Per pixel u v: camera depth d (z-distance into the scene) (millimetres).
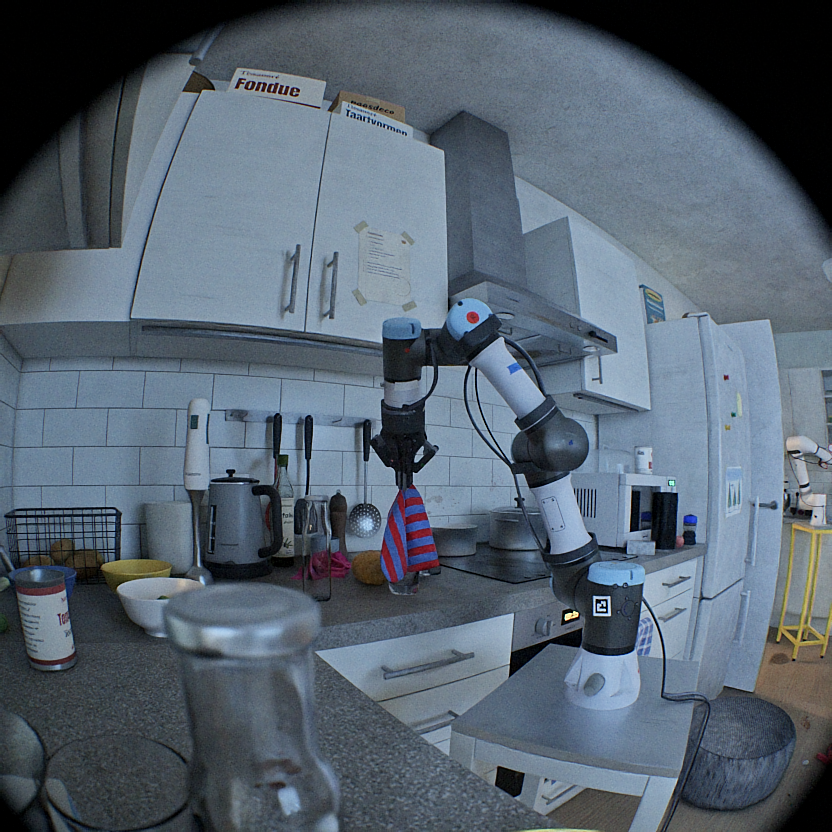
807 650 2115
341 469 1392
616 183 1675
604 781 451
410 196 1094
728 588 1704
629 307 1698
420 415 775
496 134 1412
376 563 981
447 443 1599
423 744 365
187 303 820
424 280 1129
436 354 713
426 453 813
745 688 1863
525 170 1727
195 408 850
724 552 1593
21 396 858
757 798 933
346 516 1323
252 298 896
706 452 1575
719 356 1543
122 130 241
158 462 1100
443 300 1164
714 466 1544
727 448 1571
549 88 1101
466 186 1342
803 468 2222
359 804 274
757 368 1861
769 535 1845
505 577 1066
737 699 1357
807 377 2567
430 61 1029
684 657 1620
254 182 862
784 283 2067
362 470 1430
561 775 488
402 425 770
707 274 2382
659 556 1315
